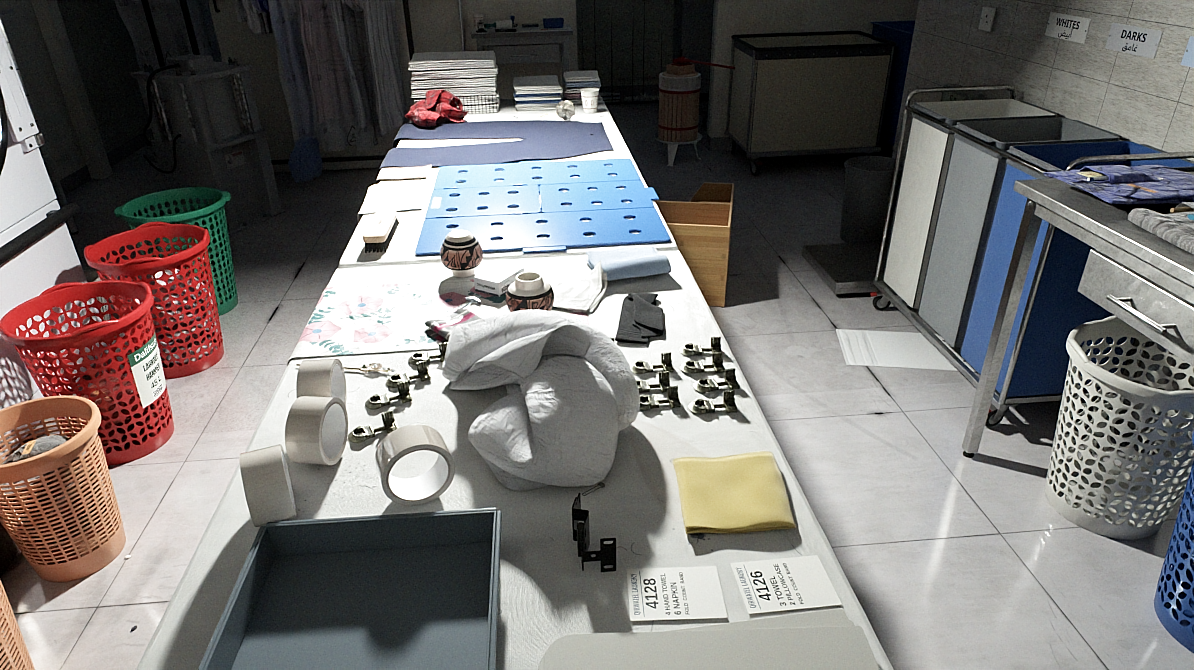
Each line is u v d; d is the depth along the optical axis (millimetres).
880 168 3982
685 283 1584
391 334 1410
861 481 2323
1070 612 1876
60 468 1994
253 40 4900
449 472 994
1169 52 2286
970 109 2953
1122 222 1749
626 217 1933
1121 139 2490
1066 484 2126
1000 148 2407
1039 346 2383
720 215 3466
